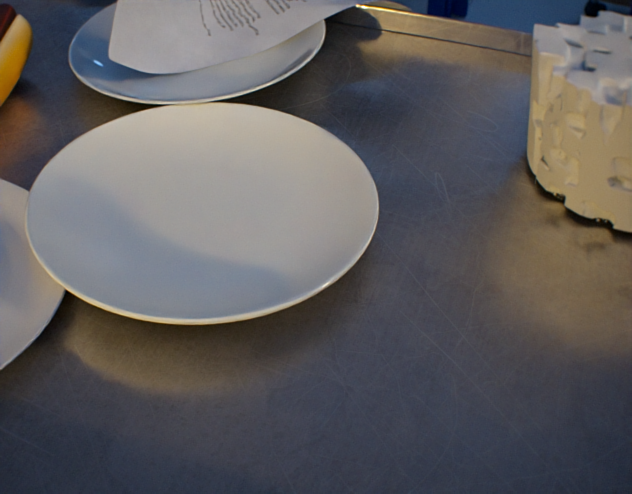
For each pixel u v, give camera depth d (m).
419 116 0.618
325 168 0.557
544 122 0.518
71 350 0.469
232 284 0.484
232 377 0.450
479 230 0.525
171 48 0.669
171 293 0.477
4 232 0.532
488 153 0.583
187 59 0.666
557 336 0.458
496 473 0.397
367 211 0.512
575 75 0.481
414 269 0.503
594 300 0.477
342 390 0.440
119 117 0.635
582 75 0.481
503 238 0.519
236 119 0.596
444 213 0.539
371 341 0.464
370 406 0.432
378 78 0.659
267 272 0.491
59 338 0.476
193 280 0.488
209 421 0.430
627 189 0.492
